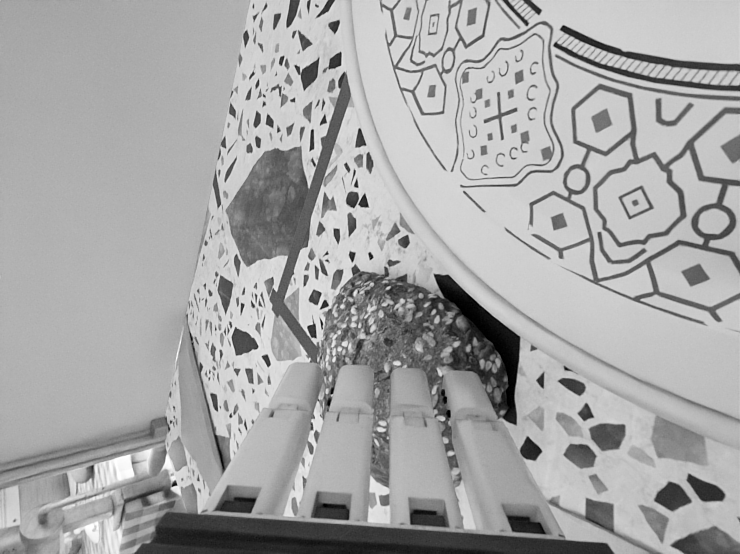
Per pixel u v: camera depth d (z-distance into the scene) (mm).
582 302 81
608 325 78
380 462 208
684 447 137
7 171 328
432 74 109
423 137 110
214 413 445
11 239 356
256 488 93
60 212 365
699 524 135
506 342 185
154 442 572
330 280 281
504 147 93
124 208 393
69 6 294
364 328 201
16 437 470
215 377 440
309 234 298
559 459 169
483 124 96
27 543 613
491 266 96
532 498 93
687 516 137
